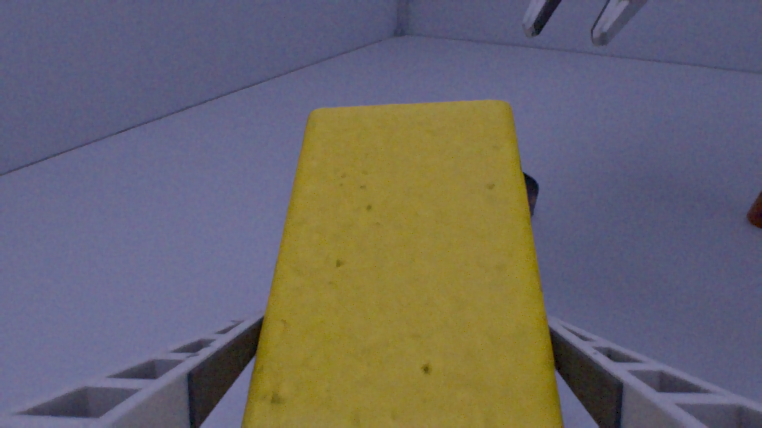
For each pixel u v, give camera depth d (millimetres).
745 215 352
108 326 253
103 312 262
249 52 656
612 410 64
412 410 81
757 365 227
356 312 93
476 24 956
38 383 219
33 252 314
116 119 507
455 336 88
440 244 100
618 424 63
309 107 587
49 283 285
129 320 257
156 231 336
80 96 464
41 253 313
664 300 269
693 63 788
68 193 388
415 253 99
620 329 249
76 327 252
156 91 541
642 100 610
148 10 501
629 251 312
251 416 84
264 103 603
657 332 247
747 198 376
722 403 55
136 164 439
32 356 234
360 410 82
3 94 403
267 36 678
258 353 92
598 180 405
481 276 94
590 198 377
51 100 441
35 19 408
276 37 696
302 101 609
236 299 272
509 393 80
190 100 589
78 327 252
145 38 508
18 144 426
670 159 444
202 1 560
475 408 80
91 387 60
